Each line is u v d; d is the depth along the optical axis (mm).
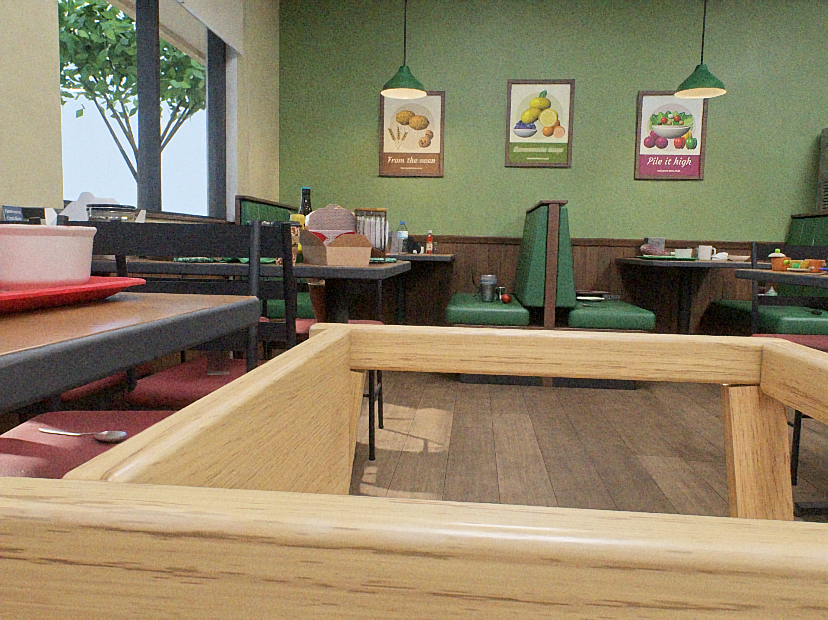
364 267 1736
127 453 204
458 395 3602
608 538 153
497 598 154
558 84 4837
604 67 4802
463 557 154
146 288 1284
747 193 4785
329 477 464
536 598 153
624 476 2373
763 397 506
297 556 158
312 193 5084
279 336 1426
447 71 4909
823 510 2027
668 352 508
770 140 4739
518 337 518
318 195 5081
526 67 4853
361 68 4966
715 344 504
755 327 2663
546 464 2486
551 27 4812
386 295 5094
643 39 4760
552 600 153
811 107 4694
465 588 155
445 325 5071
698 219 4832
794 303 2679
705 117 4745
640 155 4827
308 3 4961
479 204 4972
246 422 289
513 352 519
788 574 147
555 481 2307
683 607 150
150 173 3316
